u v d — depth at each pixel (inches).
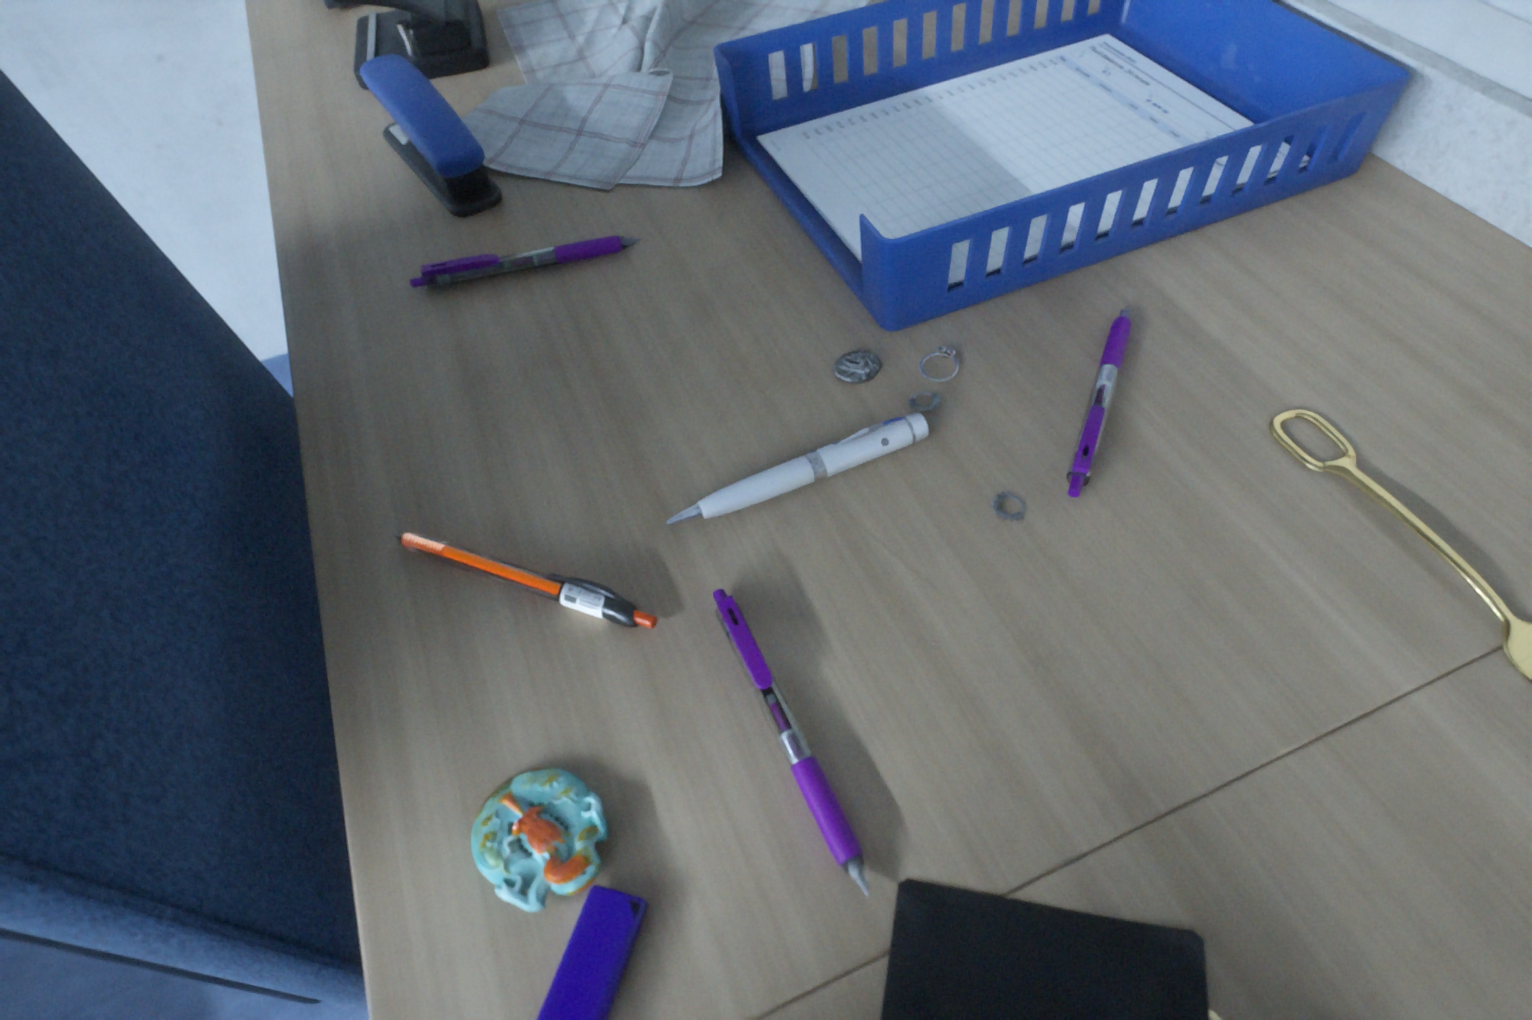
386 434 18.59
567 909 12.51
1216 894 12.13
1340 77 21.73
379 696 14.78
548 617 15.54
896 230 21.40
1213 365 18.41
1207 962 11.63
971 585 15.44
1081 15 26.83
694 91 25.97
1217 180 21.89
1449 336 18.53
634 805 13.38
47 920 11.52
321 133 26.69
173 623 15.51
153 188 50.06
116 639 13.82
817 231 21.33
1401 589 14.89
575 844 12.69
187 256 53.38
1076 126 23.81
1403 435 16.95
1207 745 13.43
